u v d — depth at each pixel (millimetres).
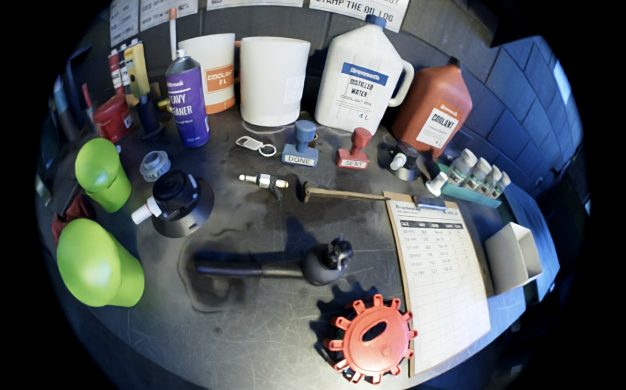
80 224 62
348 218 265
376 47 267
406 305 185
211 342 126
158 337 104
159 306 130
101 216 160
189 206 205
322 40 394
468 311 174
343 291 194
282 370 123
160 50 351
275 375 117
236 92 494
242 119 389
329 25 355
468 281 211
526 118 364
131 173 231
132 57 148
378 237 252
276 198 264
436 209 303
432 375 114
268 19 340
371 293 196
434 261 232
